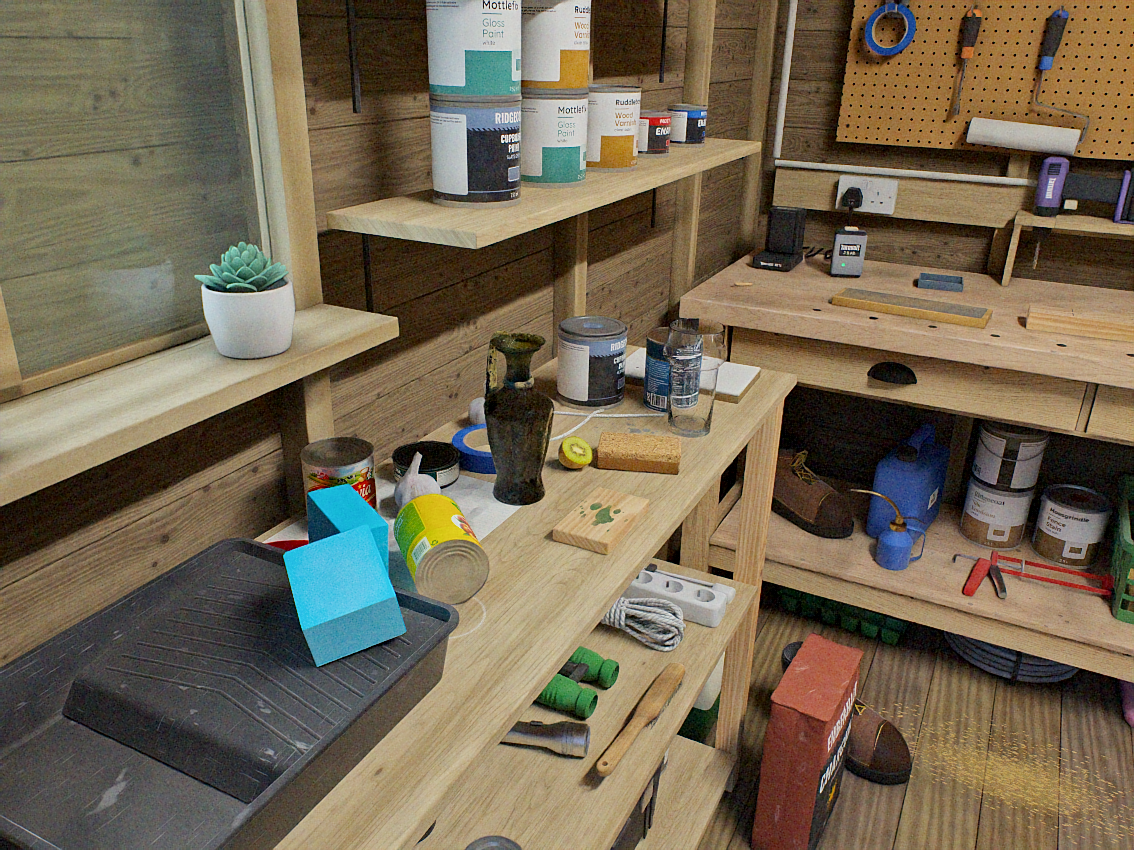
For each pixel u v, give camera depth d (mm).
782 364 2111
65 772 712
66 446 693
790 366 2104
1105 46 2085
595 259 1815
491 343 1117
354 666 771
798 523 2422
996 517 2312
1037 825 1846
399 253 1250
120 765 720
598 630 1566
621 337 1389
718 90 2256
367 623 768
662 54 1778
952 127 2276
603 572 993
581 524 1056
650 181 1348
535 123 1199
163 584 848
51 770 714
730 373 1529
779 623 2447
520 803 1215
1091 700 2197
